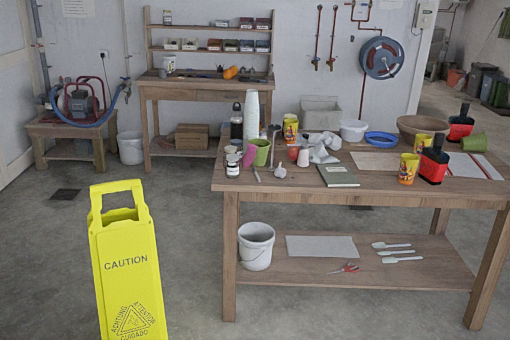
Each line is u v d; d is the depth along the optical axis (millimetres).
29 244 2780
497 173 2007
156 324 1757
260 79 3619
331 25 3747
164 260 2672
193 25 3670
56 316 2213
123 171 3835
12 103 3572
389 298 2419
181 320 2216
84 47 3854
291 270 2283
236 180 1853
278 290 2451
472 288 2196
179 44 3726
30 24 3775
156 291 1732
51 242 2808
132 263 1656
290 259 2371
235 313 2227
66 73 3956
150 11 3716
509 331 2219
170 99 3529
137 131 4067
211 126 4160
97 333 2119
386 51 3617
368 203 1930
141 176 3754
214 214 3201
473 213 3341
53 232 2915
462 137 2255
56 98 3672
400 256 2430
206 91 3491
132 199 3371
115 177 3719
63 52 3875
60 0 3687
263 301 2364
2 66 3374
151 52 3817
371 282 2214
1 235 2863
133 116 4126
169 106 4079
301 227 3074
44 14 3737
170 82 3433
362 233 2637
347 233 2631
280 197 1922
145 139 3678
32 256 2666
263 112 4093
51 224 3005
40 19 3756
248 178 1875
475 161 2126
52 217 3090
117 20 3751
